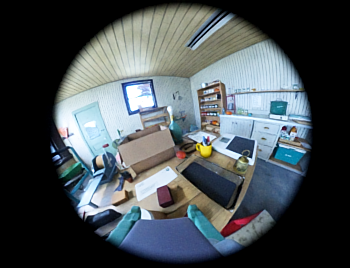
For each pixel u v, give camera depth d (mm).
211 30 379
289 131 548
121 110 1612
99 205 129
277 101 505
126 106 1659
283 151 547
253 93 1020
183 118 2619
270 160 722
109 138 1540
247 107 1275
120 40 360
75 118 779
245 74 970
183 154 423
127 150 289
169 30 452
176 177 320
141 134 532
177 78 2293
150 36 488
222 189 206
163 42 667
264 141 803
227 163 329
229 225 256
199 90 2165
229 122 1392
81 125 941
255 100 1042
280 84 477
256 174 707
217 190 209
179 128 630
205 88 1940
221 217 118
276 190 343
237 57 882
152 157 394
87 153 1132
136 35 395
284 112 464
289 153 449
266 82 685
